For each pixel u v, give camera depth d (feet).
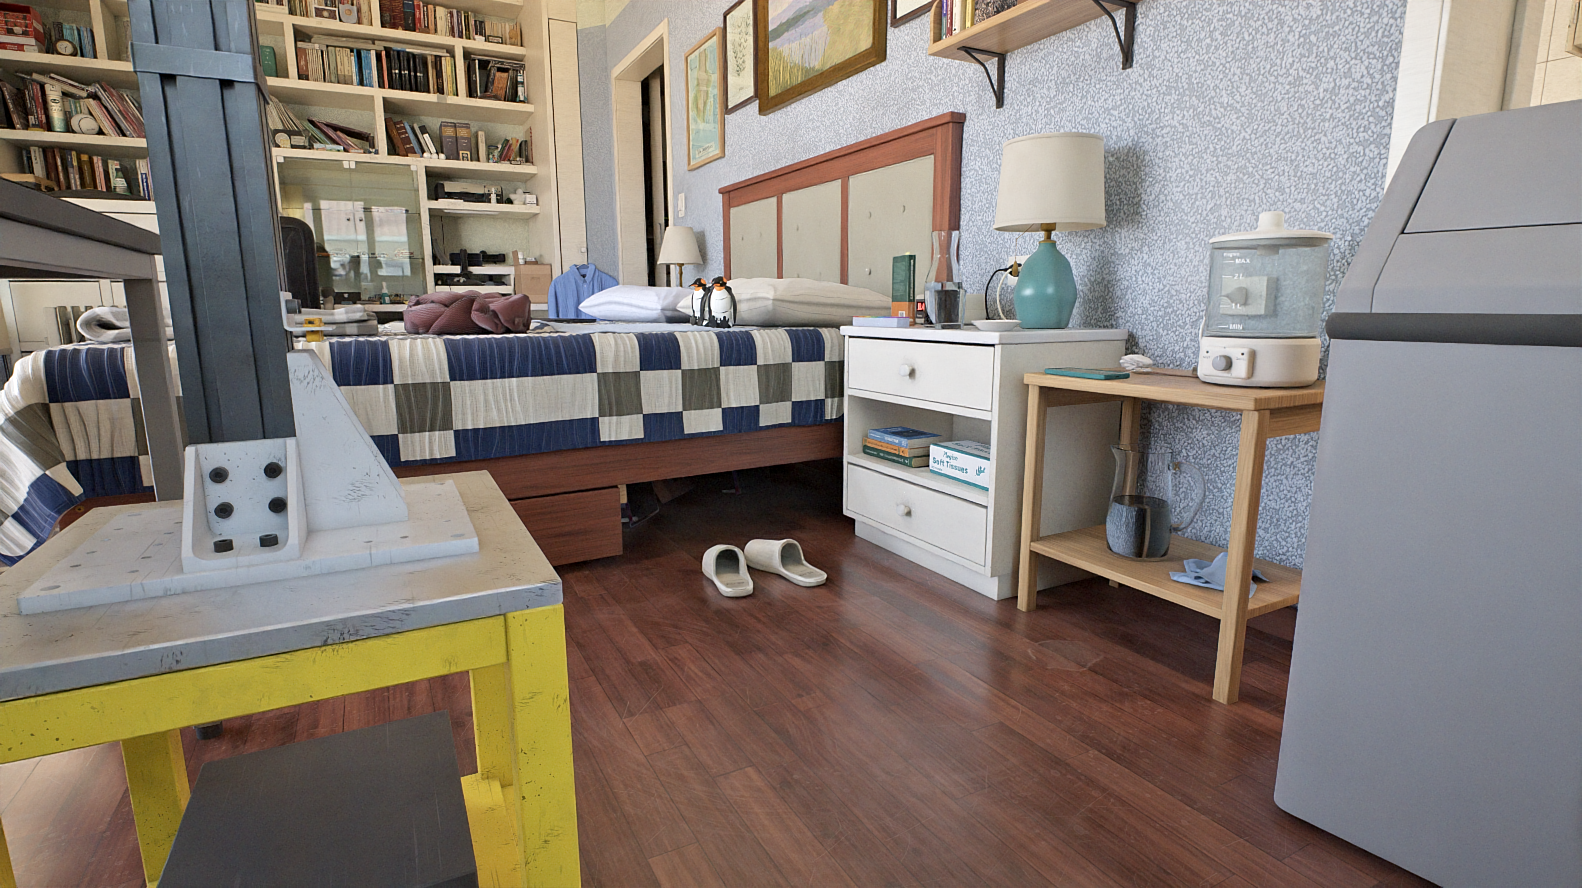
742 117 10.943
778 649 4.759
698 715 3.997
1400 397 2.665
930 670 4.474
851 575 6.049
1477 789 2.598
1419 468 2.641
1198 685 4.274
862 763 3.571
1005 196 5.532
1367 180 4.249
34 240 2.171
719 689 4.267
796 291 6.894
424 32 16.246
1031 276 5.612
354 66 15.803
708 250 12.426
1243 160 4.836
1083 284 6.013
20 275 3.196
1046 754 3.631
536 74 16.464
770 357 6.617
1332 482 2.866
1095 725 3.878
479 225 18.199
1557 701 2.406
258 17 14.866
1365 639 2.830
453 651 1.485
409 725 2.375
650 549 6.717
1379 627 2.789
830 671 4.470
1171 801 3.279
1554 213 2.437
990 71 6.669
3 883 1.268
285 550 1.574
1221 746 3.683
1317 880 2.818
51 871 2.886
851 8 8.302
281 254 1.796
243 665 1.325
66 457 4.359
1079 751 3.653
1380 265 2.727
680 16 12.581
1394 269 2.684
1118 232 5.689
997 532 5.355
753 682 4.344
